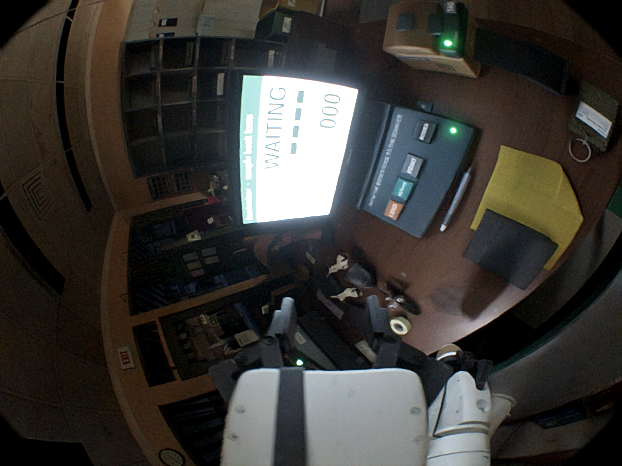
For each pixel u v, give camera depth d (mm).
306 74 210
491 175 224
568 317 179
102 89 1798
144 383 1246
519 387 226
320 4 724
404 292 446
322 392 75
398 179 332
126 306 1982
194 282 2546
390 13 125
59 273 1088
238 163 275
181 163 1399
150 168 1293
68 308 1080
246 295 2553
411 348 104
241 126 237
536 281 191
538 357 207
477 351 603
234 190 306
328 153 316
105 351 1322
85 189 2161
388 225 431
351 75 339
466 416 92
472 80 173
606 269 274
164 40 587
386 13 636
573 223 128
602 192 76
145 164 1352
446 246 330
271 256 524
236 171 284
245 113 226
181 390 1329
